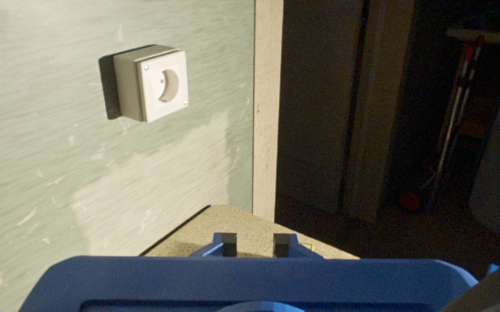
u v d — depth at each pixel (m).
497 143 1.688
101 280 0.182
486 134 1.772
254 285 0.181
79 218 0.474
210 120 0.632
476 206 1.836
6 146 0.382
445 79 2.471
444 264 0.199
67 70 0.412
